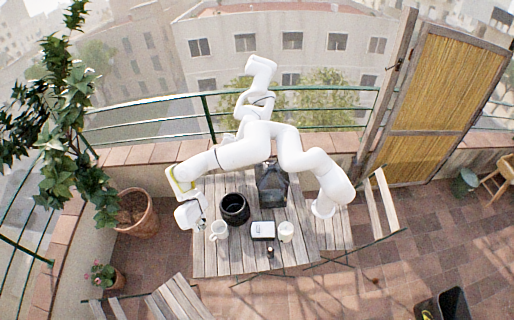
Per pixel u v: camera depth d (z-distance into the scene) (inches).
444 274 52.52
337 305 52.35
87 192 36.29
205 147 65.92
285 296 55.46
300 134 67.84
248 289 57.33
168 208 76.54
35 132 32.94
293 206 43.28
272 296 55.68
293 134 27.24
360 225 68.42
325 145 64.02
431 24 28.37
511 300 38.76
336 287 55.88
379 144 54.03
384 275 56.32
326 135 66.94
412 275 54.66
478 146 61.19
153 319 50.61
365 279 56.35
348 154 64.03
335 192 28.20
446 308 40.75
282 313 52.26
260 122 26.28
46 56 29.84
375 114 48.70
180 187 29.21
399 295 51.38
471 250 55.52
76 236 48.87
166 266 62.03
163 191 76.98
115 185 71.67
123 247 65.92
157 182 72.39
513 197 65.90
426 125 48.90
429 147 56.02
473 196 70.13
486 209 64.96
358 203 74.11
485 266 50.22
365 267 58.83
